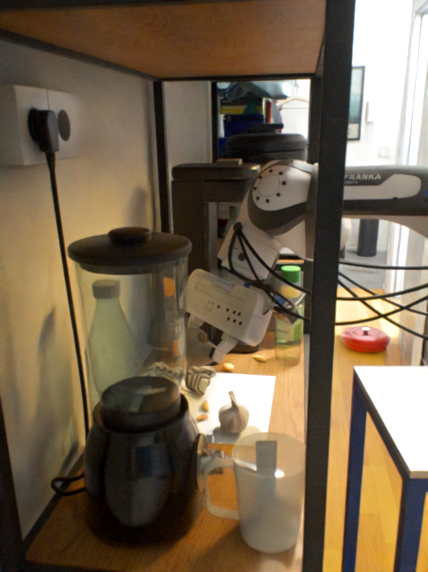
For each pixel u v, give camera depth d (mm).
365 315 3903
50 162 635
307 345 1248
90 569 634
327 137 426
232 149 1724
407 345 2883
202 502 703
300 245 730
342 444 2350
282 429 907
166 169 1245
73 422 862
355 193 627
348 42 403
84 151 869
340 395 2766
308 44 717
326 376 491
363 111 5382
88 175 887
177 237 641
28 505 728
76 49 732
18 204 674
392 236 4132
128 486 631
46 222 747
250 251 787
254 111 2091
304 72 1121
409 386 1121
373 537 1831
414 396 1081
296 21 552
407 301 3034
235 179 1090
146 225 1225
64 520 711
